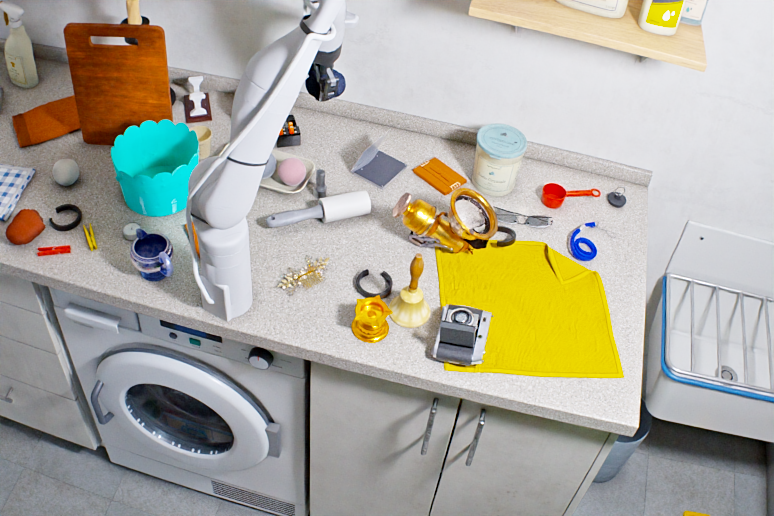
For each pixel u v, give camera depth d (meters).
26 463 2.231
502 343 1.568
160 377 1.743
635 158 1.901
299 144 1.917
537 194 1.872
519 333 1.588
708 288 2.101
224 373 1.757
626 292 1.686
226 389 1.736
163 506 2.197
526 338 1.581
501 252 1.734
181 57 2.015
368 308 1.548
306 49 1.200
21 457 2.243
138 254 1.602
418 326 1.579
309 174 1.831
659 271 2.128
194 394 1.753
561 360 1.550
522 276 1.692
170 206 1.711
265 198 1.789
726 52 1.646
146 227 1.700
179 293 1.586
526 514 1.830
